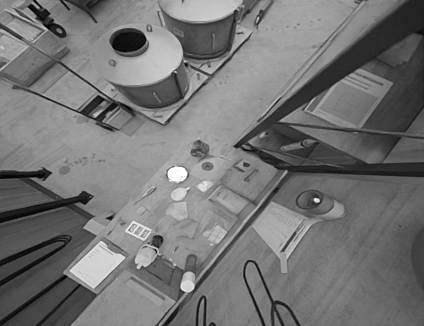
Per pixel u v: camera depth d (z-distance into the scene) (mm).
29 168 1826
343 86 486
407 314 213
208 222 837
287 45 2026
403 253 259
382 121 480
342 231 368
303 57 1999
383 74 502
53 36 1800
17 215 1112
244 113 1899
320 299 306
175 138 1862
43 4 2147
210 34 1531
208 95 1936
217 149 928
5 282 815
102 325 627
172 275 760
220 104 1918
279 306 360
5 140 1876
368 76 491
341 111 475
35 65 1856
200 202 885
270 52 2014
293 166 851
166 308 634
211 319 504
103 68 1298
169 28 1594
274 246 511
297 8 2104
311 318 296
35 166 1828
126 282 634
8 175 1465
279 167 1006
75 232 1411
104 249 849
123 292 643
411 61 508
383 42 166
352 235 343
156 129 1880
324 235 397
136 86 1308
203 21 1387
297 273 382
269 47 2024
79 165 1826
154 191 896
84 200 1750
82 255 851
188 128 1878
